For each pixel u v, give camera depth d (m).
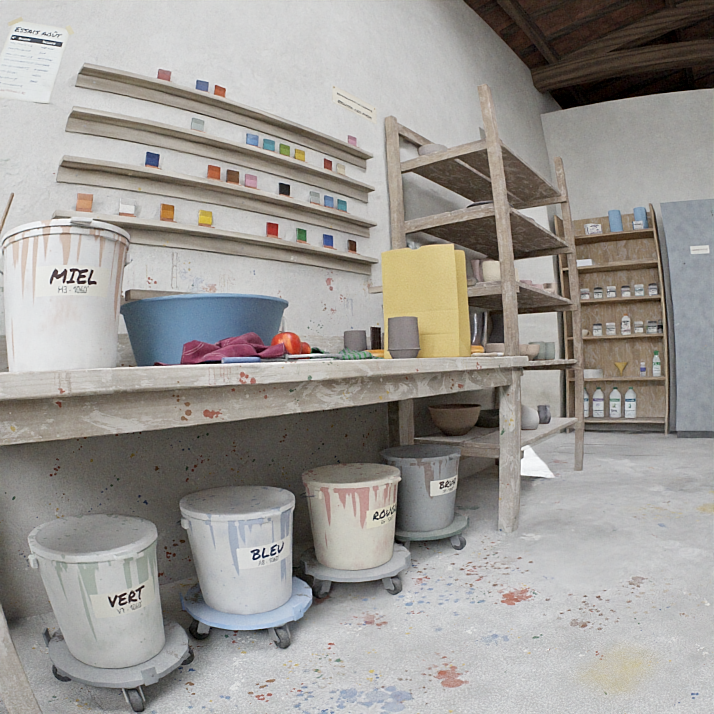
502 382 1.601
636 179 3.511
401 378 1.173
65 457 1.102
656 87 4.515
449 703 0.749
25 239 0.660
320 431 1.810
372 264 2.049
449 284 1.393
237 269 1.538
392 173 2.104
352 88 1.970
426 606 1.176
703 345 2.927
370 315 2.034
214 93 1.403
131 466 1.251
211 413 0.784
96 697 0.696
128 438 1.249
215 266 1.474
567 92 4.618
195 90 1.319
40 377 0.539
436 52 2.579
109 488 1.195
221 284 1.492
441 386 1.307
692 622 0.830
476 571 1.375
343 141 1.848
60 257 0.682
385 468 1.406
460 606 1.158
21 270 0.666
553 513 1.847
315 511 1.284
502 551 1.513
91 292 0.731
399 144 2.225
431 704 0.752
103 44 1.090
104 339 0.771
